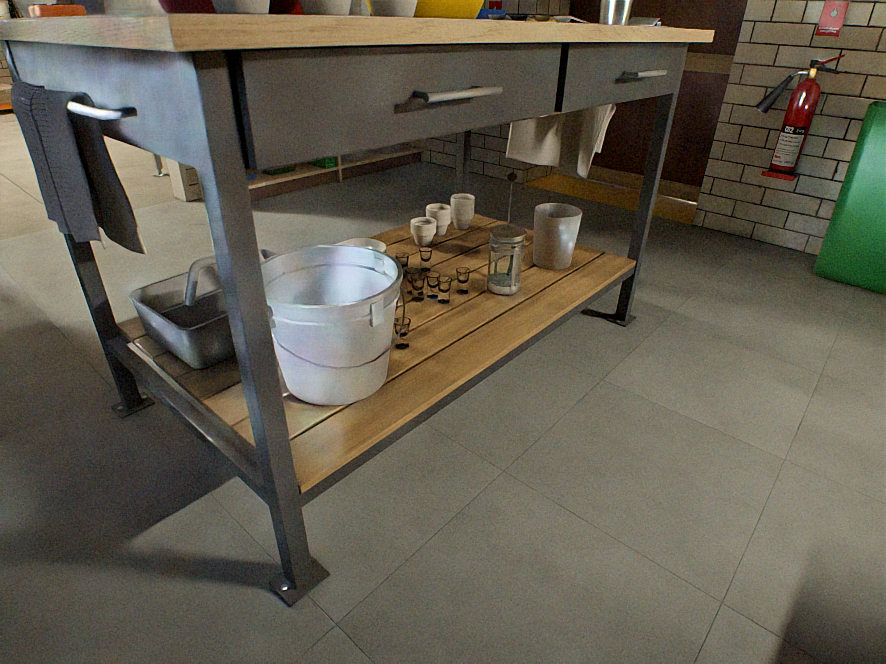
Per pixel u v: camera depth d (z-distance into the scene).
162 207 2.893
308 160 0.649
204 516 1.109
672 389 1.534
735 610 0.948
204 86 0.539
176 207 2.896
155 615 0.919
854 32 2.089
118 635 0.885
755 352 1.717
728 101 2.489
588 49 1.040
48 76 0.862
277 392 0.762
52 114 0.717
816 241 2.458
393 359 1.211
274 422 0.778
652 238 2.617
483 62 0.824
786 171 2.335
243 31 0.501
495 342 1.283
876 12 2.021
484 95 0.791
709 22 2.756
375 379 1.078
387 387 1.119
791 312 1.967
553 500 1.169
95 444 1.286
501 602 0.959
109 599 0.941
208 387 1.105
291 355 0.995
